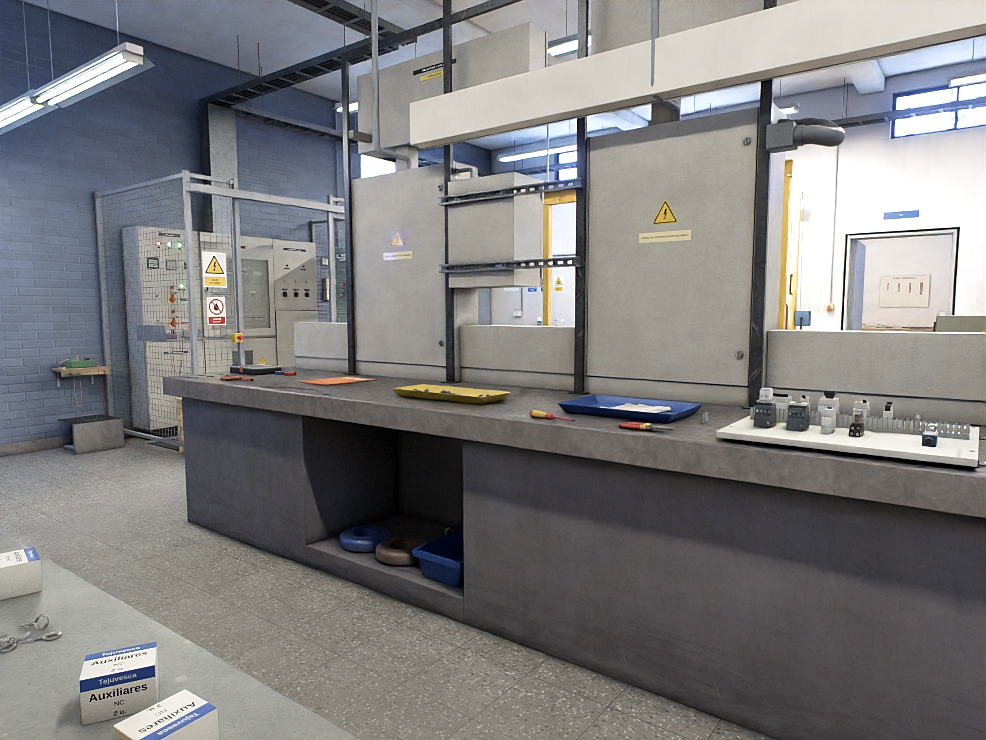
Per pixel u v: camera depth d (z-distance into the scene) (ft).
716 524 6.332
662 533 6.676
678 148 8.506
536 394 9.556
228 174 22.265
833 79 24.218
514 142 32.902
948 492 4.995
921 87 23.398
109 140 19.887
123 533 11.861
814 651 5.884
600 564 7.141
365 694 6.880
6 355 18.098
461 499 11.024
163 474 16.113
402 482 11.847
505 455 7.806
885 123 24.136
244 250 22.467
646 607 6.850
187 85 21.698
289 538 10.571
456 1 18.009
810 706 5.942
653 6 8.041
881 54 6.897
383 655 7.654
